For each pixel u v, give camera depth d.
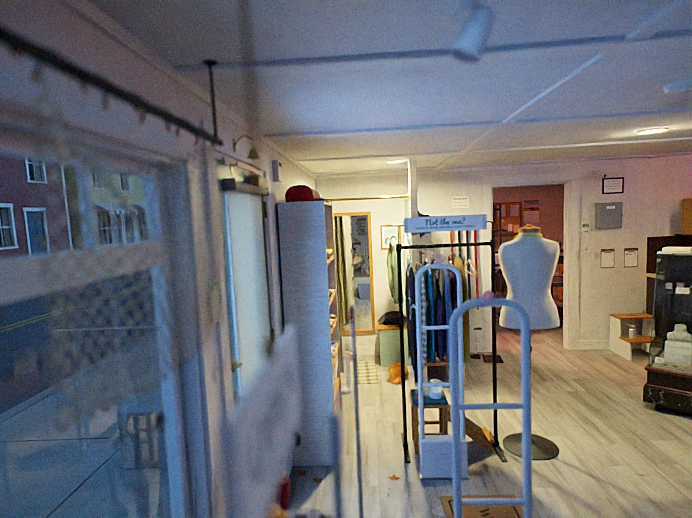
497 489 2.832
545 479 2.918
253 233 2.377
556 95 2.003
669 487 2.806
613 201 5.279
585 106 2.328
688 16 1.266
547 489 2.816
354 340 1.517
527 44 1.392
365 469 3.107
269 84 1.677
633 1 1.149
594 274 5.379
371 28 1.217
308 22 1.163
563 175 5.256
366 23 1.184
